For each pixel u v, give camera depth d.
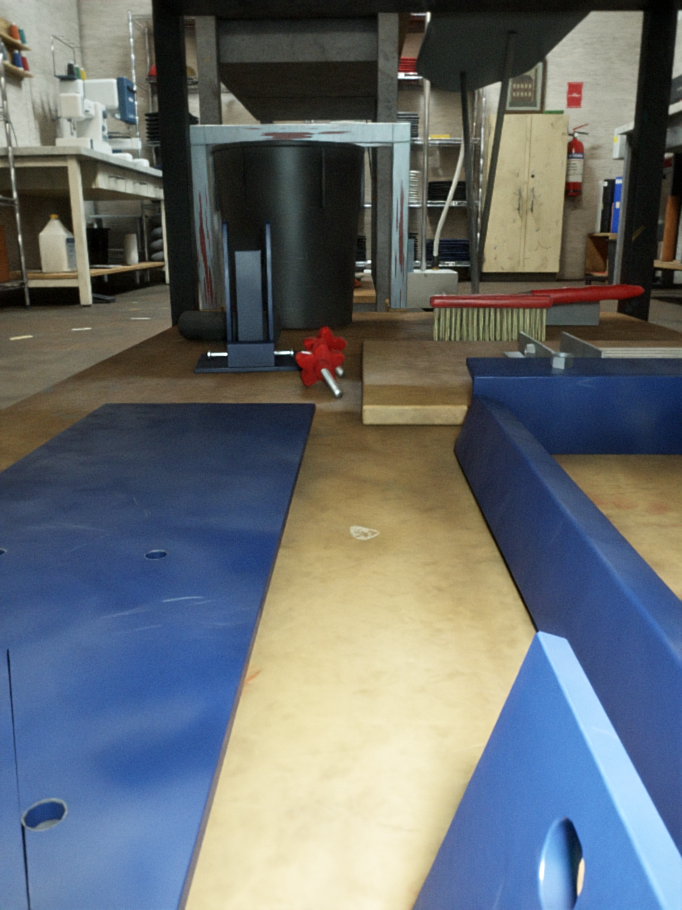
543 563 0.274
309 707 0.231
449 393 0.606
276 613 0.288
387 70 1.663
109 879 0.147
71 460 0.424
